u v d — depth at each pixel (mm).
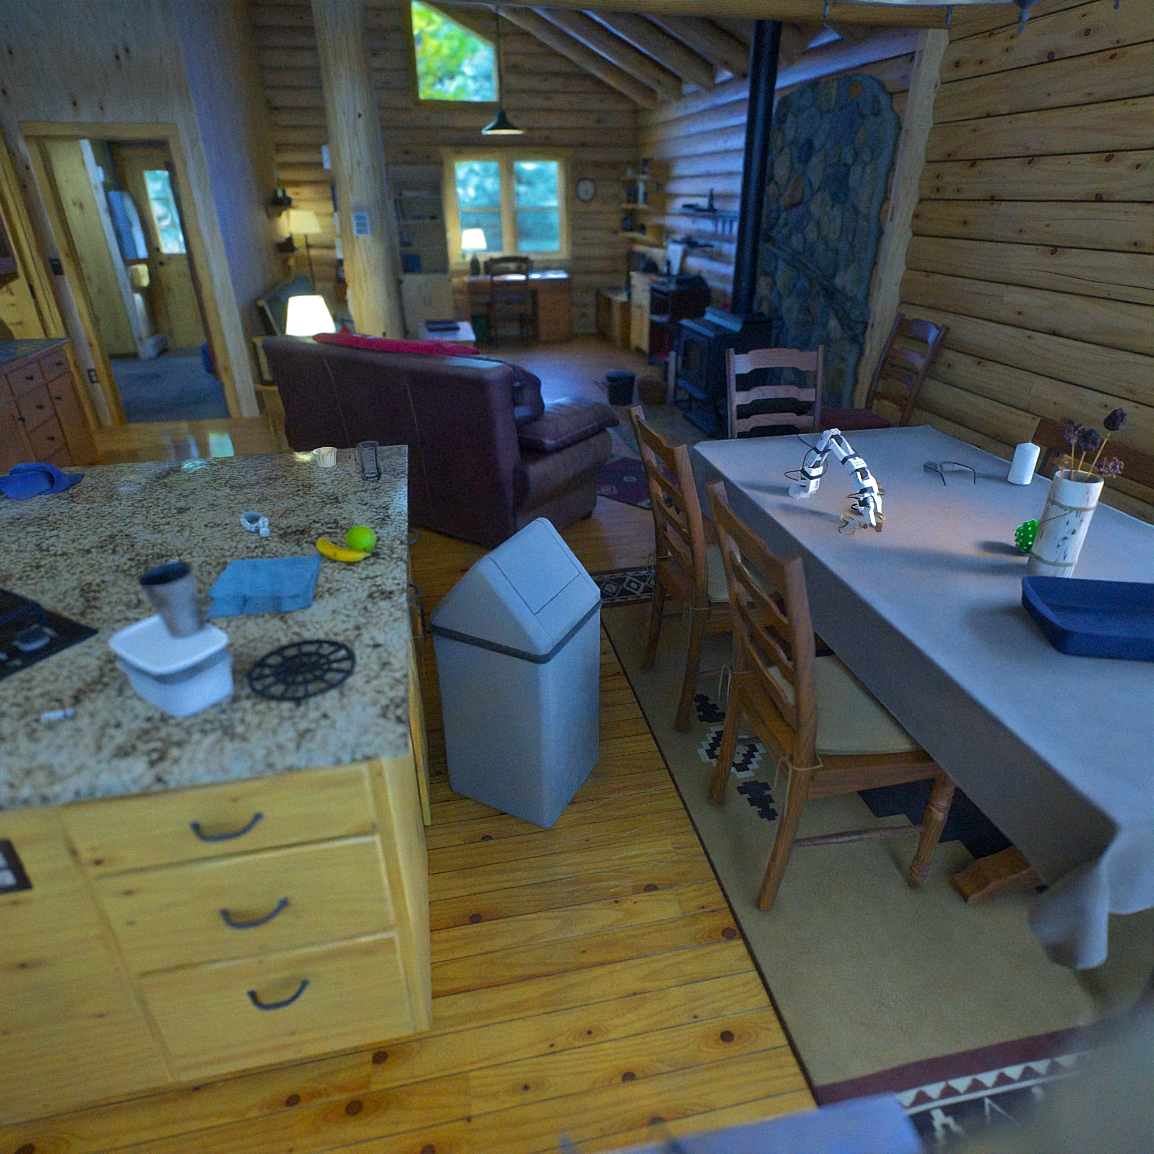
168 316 8763
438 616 1982
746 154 4845
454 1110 1509
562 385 7131
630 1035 1640
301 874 1259
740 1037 1634
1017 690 1504
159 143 8021
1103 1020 1656
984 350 3722
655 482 2532
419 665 2326
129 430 5869
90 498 2076
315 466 2306
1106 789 1249
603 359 8217
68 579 1640
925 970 1763
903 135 4003
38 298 5416
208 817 1166
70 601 1551
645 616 3236
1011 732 1373
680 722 2532
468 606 1913
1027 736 1370
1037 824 1347
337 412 3885
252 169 6932
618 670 2885
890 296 4338
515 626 1866
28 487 2104
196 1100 1530
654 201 8065
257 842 1209
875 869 2025
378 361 3498
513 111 8538
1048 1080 234
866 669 1852
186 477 2225
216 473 2255
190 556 1739
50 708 1229
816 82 4936
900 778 1763
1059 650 1615
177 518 1944
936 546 2111
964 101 3687
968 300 3788
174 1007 1343
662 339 7842
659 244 8304
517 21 7559
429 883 2002
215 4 6132
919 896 1947
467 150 8587
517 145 8711
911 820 2181
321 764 1135
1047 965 1773
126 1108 1518
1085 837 1244
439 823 2193
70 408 4665
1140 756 1328
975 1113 1492
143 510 1995
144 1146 1458
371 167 4670
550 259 9293
